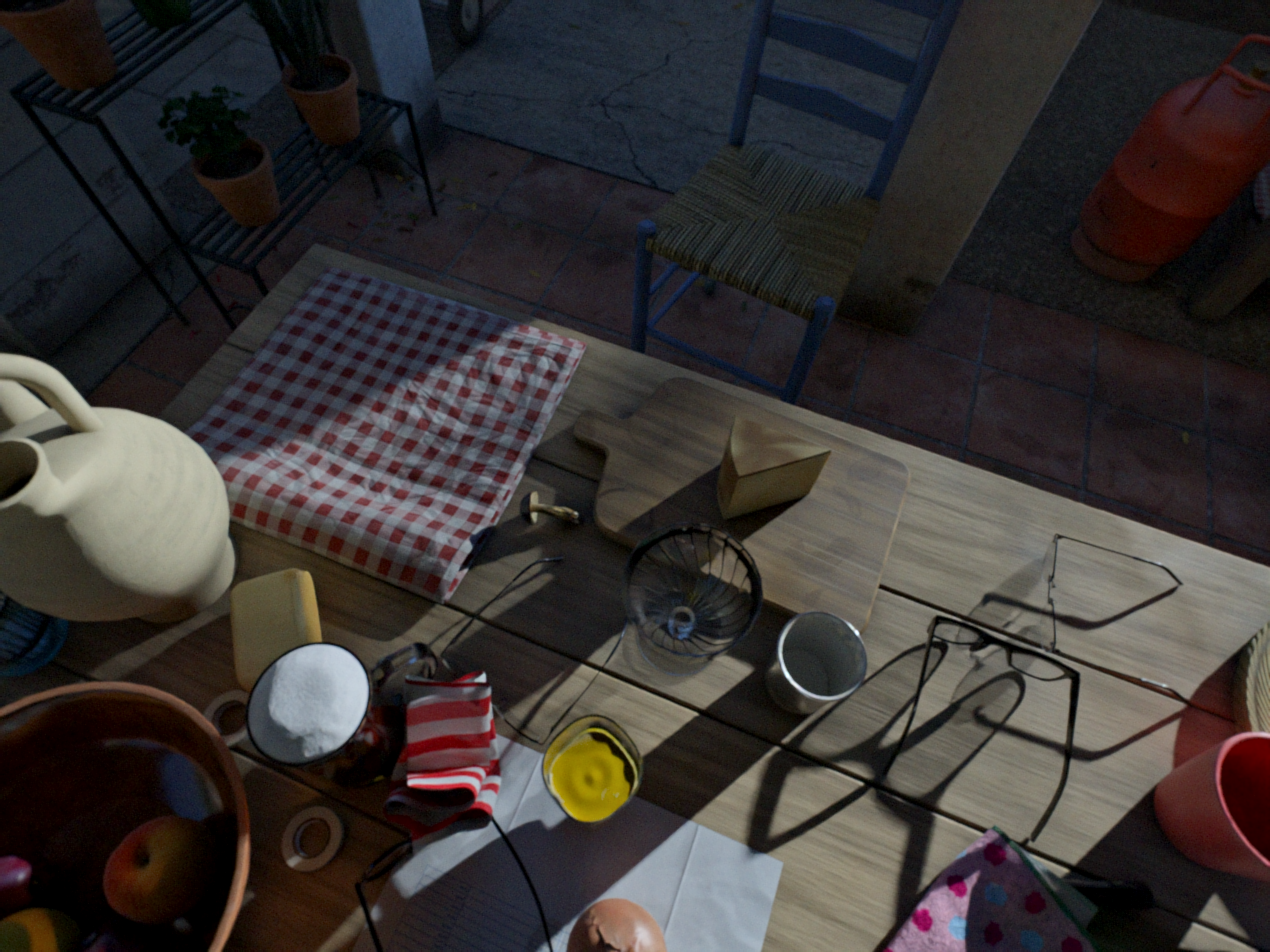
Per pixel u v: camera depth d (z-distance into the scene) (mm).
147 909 503
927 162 1490
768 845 594
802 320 1898
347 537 696
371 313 867
